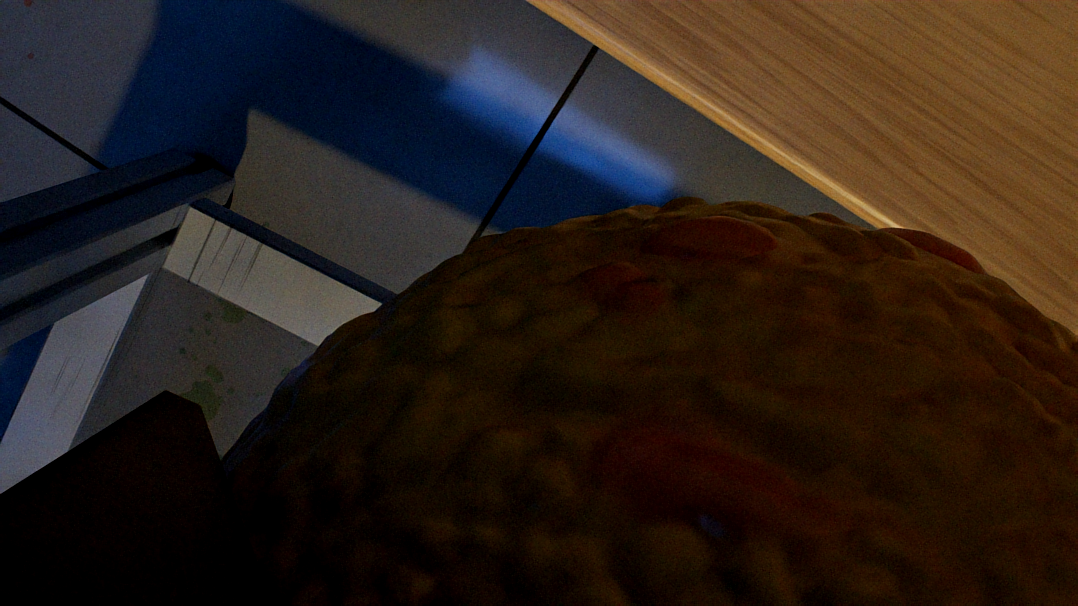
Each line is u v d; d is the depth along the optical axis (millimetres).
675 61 432
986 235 427
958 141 426
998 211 426
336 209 1357
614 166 1335
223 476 86
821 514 78
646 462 80
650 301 85
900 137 428
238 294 1225
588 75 1333
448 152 1346
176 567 72
